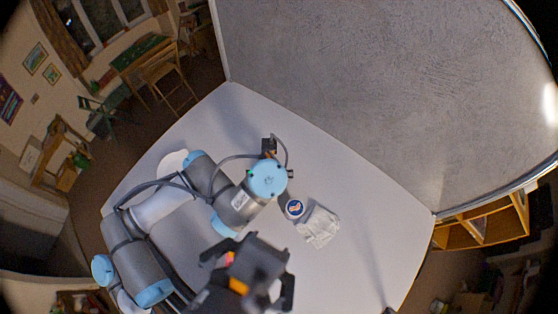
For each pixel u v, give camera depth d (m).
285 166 0.408
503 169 0.175
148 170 0.623
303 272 0.471
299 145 0.661
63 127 1.102
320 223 0.519
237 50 0.626
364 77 0.394
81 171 1.514
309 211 0.545
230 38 0.587
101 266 0.249
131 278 0.167
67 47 0.722
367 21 0.268
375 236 0.507
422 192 0.509
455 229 0.757
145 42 1.460
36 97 0.633
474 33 0.100
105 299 0.890
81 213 1.271
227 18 0.501
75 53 0.885
